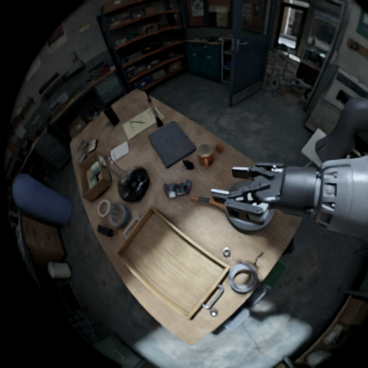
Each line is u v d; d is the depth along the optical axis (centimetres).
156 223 56.5
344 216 11.3
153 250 50.9
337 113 134.0
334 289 88.5
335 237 117.8
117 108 100.9
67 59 94.5
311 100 191.9
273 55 372.7
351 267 96.7
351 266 97.3
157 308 38.9
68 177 156.9
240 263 49.7
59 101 110.8
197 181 67.0
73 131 162.5
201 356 60.8
